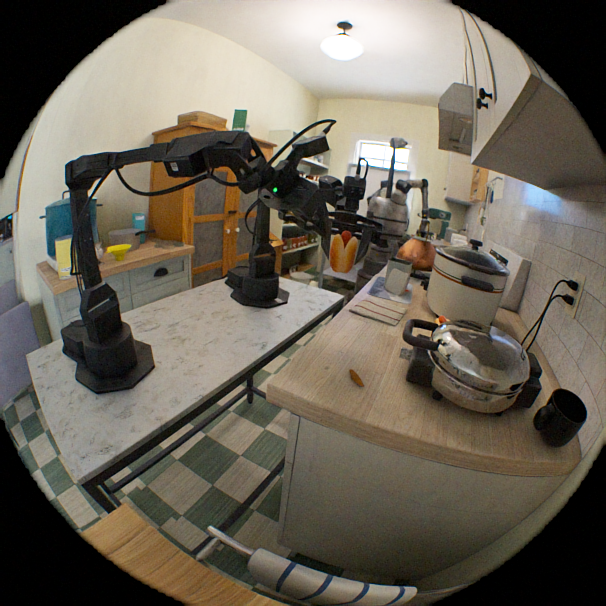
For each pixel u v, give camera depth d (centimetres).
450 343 39.3
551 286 60.4
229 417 142.6
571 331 43.7
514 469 27.0
